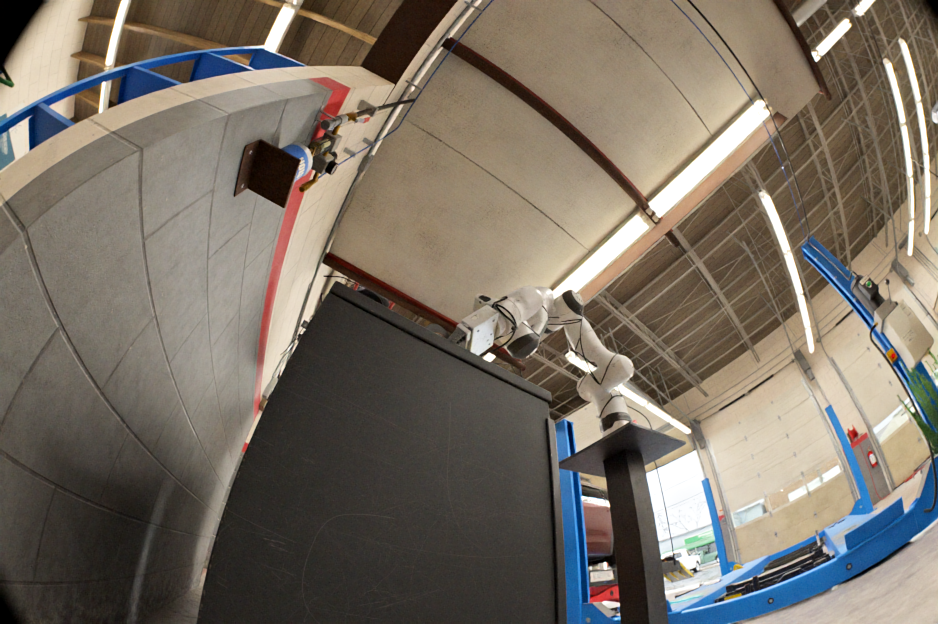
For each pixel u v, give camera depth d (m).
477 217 1.945
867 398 3.342
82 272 0.171
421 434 0.442
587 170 1.685
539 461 0.553
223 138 0.372
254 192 0.625
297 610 0.202
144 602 0.341
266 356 1.751
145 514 0.455
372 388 0.436
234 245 0.669
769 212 2.859
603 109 1.412
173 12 0.905
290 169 0.552
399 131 1.553
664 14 0.930
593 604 1.871
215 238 0.548
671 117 1.373
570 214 1.898
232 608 0.160
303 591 0.221
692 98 1.258
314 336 0.420
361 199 1.854
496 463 0.492
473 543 0.379
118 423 0.329
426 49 1.082
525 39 1.171
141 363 0.396
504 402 0.591
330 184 1.266
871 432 2.992
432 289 2.359
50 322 0.123
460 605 0.307
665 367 7.446
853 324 4.169
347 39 1.760
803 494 3.957
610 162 1.607
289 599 0.205
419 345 0.543
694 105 1.286
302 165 0.611
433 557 0.335
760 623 0.776
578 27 1.090
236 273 0.771
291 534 0.254
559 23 1.086
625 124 1.456
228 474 1.641
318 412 0.362
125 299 0.294
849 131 2.457
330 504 0.303
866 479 2.708
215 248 0.570
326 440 0.348
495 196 1.841
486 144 1.614
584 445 8.056
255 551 0.216
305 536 0.262
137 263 0.298
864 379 3.549
